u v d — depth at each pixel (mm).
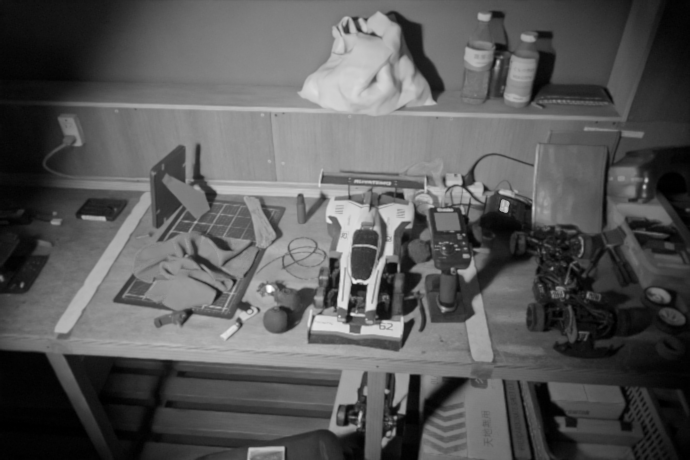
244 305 1246
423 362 1140
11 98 1541
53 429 1859
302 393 1850
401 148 1531
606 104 1449
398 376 1729
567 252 1389
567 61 1487
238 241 1445
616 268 1342
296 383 2003
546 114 1436
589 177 1476
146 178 1640
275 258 1398
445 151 1525
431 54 1505
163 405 1860
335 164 1580
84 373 1330
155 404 1864
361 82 1352
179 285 1257
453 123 1472
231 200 1610
